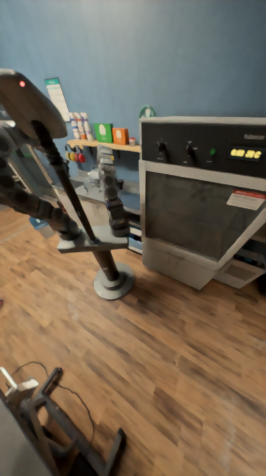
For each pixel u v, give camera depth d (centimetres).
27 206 62.5
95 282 156.9
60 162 54.1
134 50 84.7
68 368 107.5
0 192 51.1
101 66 97.9
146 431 86.4
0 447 42.3
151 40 78.8
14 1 96.2
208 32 68.3
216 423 88.7
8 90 34.8
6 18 105.6
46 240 214.3
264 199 59.9
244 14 61.0
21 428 44.9
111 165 81.7
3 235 222.6
